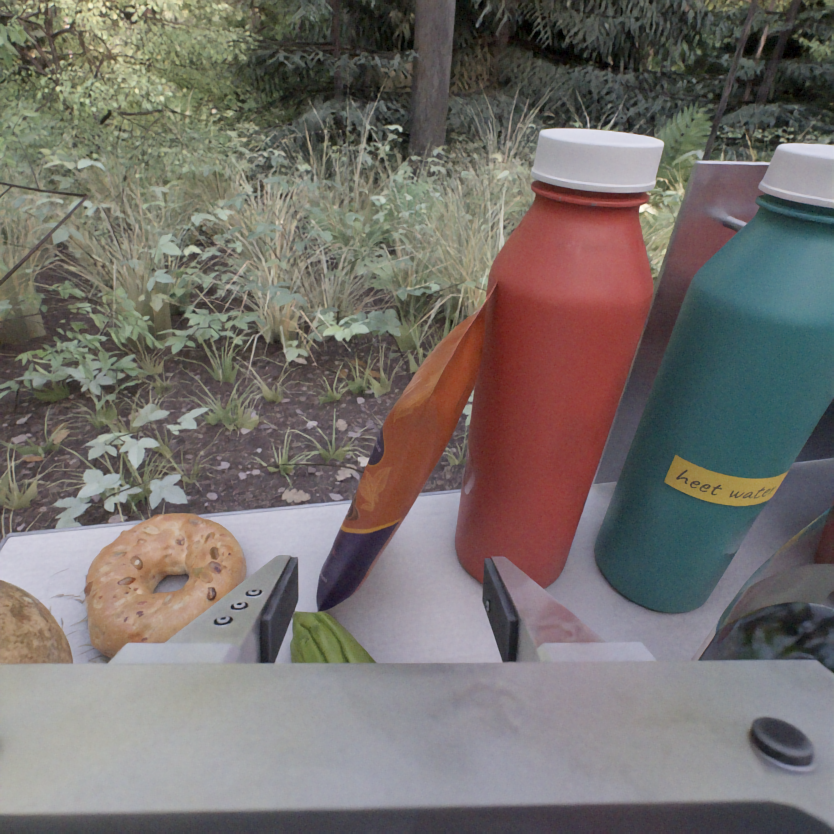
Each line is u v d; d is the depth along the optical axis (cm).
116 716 6.2
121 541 28.9
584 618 29.2
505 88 557.0
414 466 19.2
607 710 6.5
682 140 368.7
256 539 32.9
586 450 24.2
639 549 28.2
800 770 5.6
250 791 5.2
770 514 36.9
